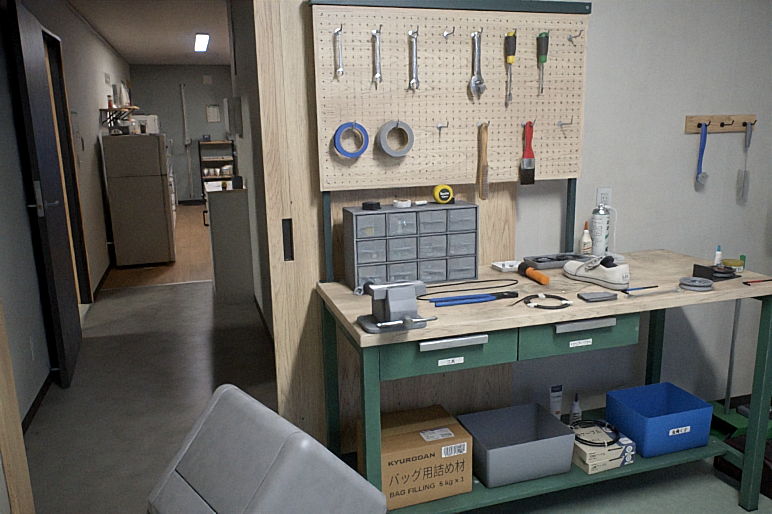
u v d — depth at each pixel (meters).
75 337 3.853
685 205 2.700
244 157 4.833
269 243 2.137
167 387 3.401
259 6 1.975
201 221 9.166
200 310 4.793
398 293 1.601
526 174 2.240
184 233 8.186
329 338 2.184
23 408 2.946
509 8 2.135
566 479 2.144
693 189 2.696
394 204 2.095
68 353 3.489
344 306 1.884
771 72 2.695
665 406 2.545
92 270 5.177
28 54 3.193
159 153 6.128
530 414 2.387
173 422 3.000
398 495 1.990
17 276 3.036
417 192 2.263
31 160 3.126
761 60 2.666
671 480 2.445
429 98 2.122
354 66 2.024
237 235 4.865
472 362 1.771
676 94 2.572
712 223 2.765
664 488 2.393
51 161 3.615
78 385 3.450
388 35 2.037
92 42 6.371
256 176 4.067
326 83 2.008
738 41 2.612
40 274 3.477
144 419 3.036
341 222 2.199
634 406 2.498
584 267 2.109
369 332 1.638
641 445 2.266
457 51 2.119
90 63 6.101
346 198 2.187
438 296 1.971
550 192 2.486
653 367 2.657
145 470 2.588
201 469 1.216
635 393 2.487
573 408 2.494
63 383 3.387
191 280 5.718
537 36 2.192
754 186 2.795
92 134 5.829
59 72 4.649
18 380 2.906
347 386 2.335
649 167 2.604
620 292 1.976
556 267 2.303
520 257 2.504
